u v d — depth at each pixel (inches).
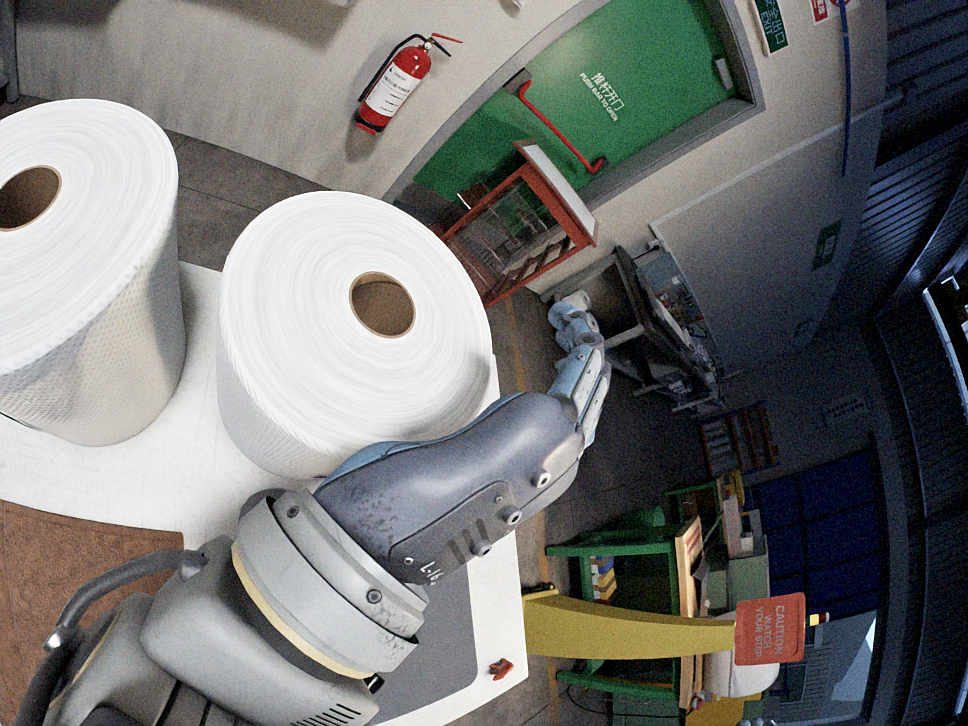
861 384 147.58
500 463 3.46
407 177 57.88
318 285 6.52
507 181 51.09
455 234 65.19
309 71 33.77
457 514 3.17
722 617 40.29
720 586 48.62
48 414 2.89
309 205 6.95
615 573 79.87
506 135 56.45
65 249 2.47
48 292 2.19
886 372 131.24
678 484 148.31
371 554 2.85
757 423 219.93
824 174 47.00
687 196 63.97
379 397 6.71
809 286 101.35
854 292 116.76
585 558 61.25
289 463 7.50
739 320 131.87
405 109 44.20
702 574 42.72
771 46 23.79
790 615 20.27
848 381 158.05
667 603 56.12
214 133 37.66
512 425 3.61
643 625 32.86
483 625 14.54
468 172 64.86
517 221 80.44
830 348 175.12
